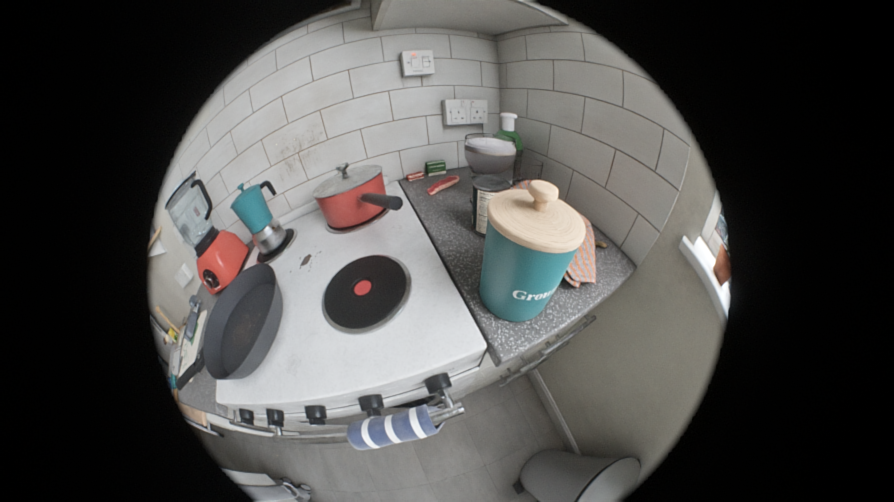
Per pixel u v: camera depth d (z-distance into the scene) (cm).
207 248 26.5
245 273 29.2
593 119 23.4
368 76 31.3
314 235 43.0
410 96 40.1
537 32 14.7
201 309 29.7
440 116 47.6
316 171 46.6
